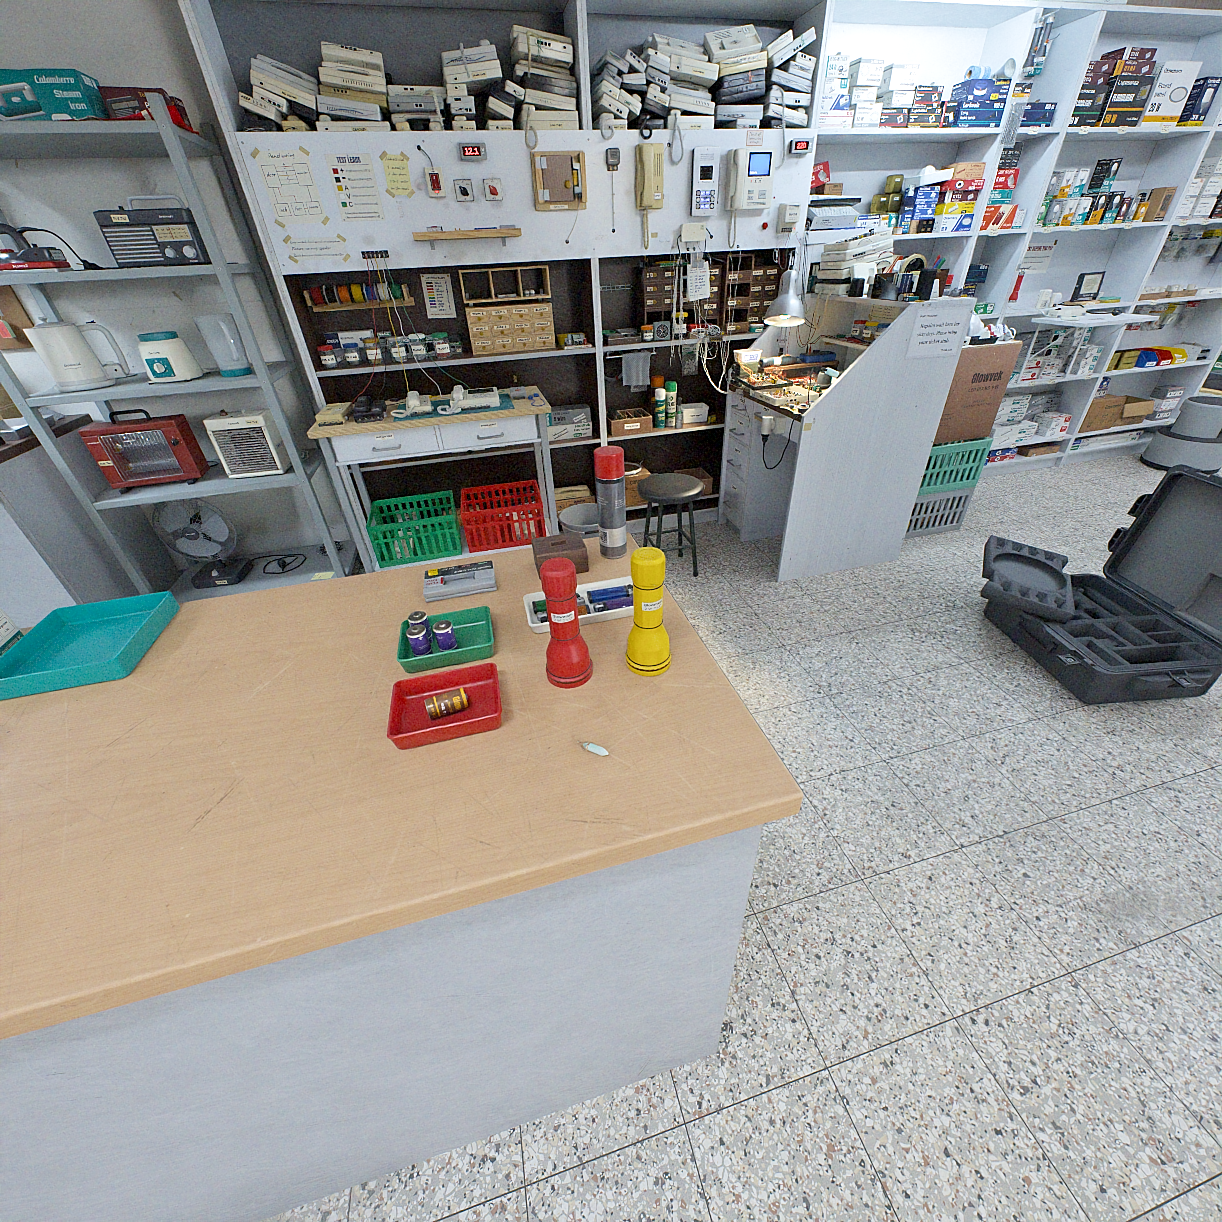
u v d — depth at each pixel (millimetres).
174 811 554
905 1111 969
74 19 1690
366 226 1959
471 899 485
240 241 2075
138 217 1683
